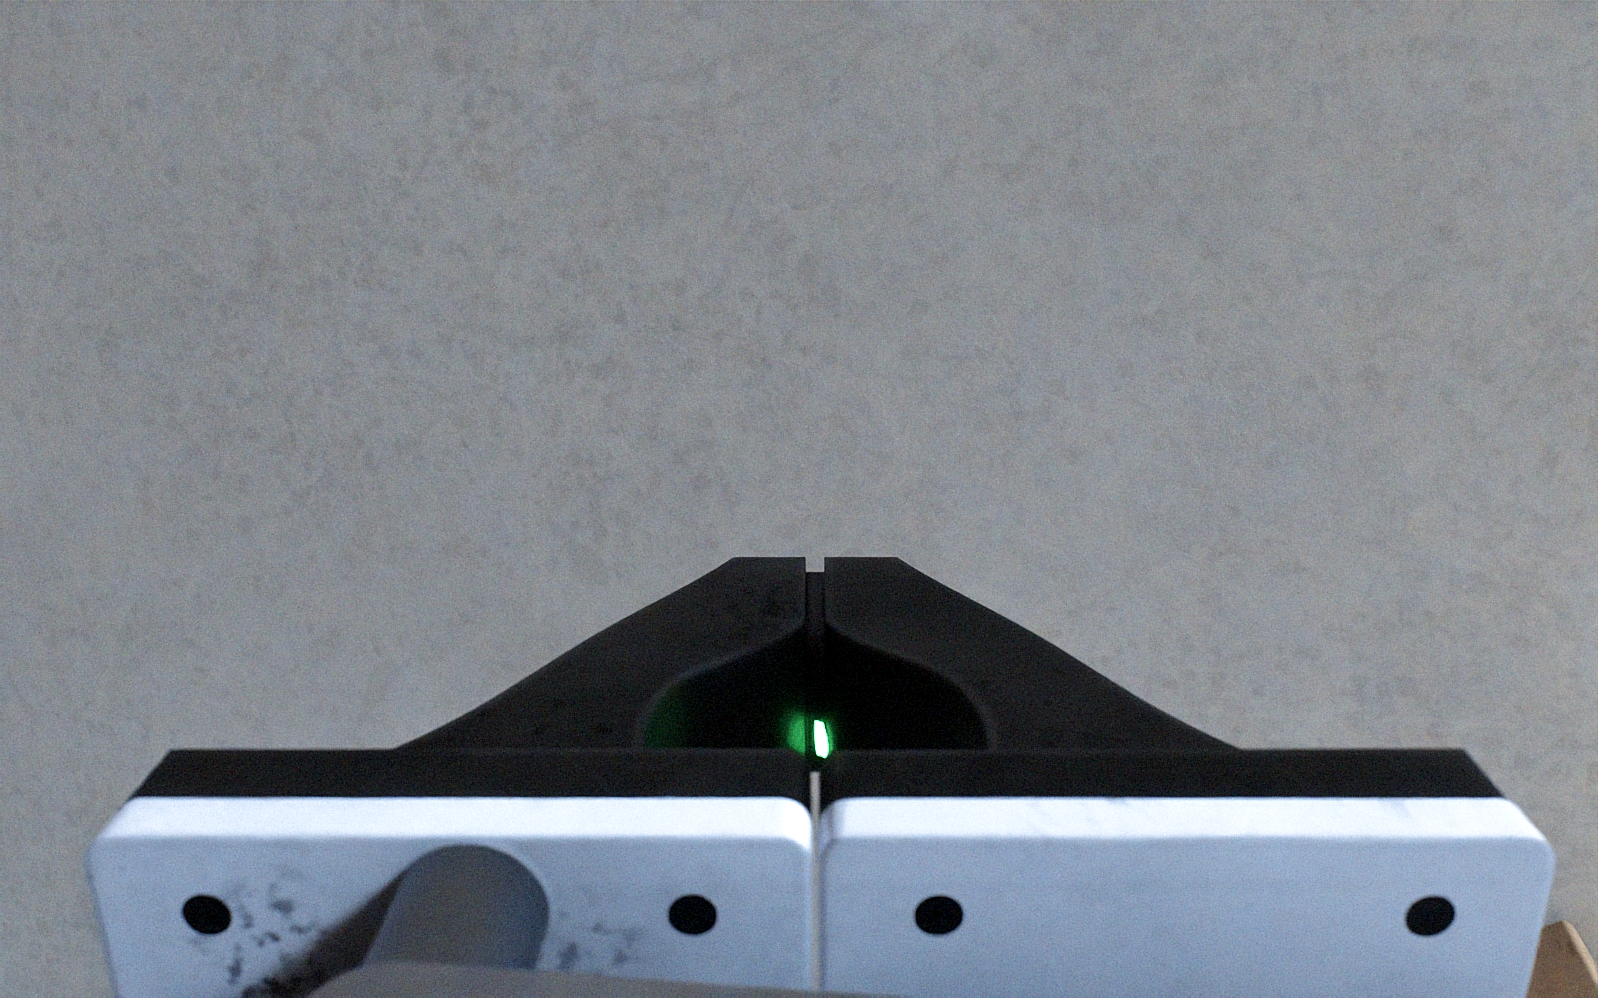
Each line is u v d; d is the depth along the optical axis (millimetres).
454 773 86
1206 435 327
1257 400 322
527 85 341
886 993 83
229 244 372
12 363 398
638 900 81
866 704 131
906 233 330
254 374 381
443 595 387
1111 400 329
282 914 81
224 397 385
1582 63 288
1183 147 310
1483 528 318
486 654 389
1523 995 83
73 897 450
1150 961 82
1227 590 336
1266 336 317
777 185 334
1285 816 81
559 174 345
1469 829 80
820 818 83
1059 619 347
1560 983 317
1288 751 88
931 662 125
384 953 71
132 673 419
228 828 80
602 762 87
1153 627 342
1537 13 287
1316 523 326
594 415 361
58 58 368
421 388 370
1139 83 309
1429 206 302
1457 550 321
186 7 356
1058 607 347
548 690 119
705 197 338
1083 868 80
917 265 331
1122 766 86
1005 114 317
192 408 389
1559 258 299
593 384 359
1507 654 325
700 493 360
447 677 394
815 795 377
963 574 350
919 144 323
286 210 365
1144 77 308
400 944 72
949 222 327
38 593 419
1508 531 317
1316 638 334
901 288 334
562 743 109
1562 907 338
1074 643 348
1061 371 330
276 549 395
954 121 320
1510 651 324
